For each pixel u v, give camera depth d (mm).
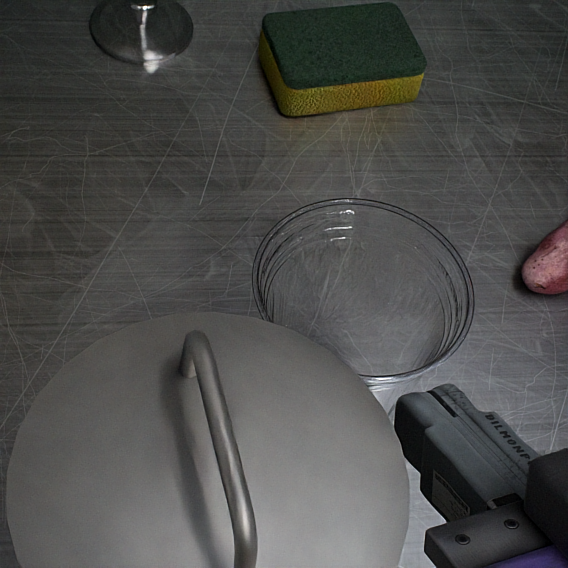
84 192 622
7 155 631
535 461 329
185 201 628
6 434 525
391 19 701
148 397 363
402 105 701
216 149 656
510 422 567
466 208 654
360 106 689
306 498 348
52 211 611
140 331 381
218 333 383
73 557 327
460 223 646
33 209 610
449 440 388
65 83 673
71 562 326
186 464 349
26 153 634
